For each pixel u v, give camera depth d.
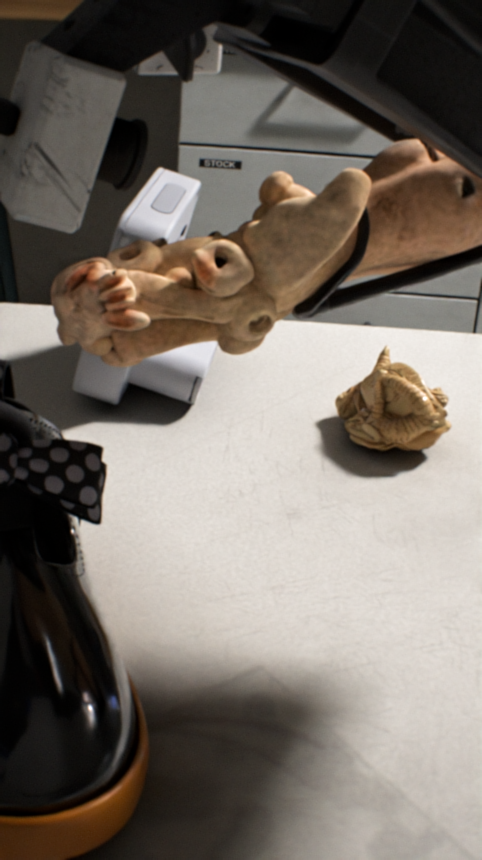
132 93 2.085
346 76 0.228
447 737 0.313
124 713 0.269
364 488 0.425
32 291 2.326
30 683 0.261
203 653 0.337
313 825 0.281
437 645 0.348
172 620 0.349
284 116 1.544
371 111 0.300
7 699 0.257
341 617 0.357
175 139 2.129
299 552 0.386
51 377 0.484
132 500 0.406
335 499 0.417
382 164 0.286
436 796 0.293
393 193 0.281
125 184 0.256
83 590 0.293
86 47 0.233
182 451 0.438
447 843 0.279
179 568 0.373
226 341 0.292
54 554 0.356
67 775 0.249
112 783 0.257
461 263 0.298
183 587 0.364
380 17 0.223
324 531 0.398
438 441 0.461
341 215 0.268
